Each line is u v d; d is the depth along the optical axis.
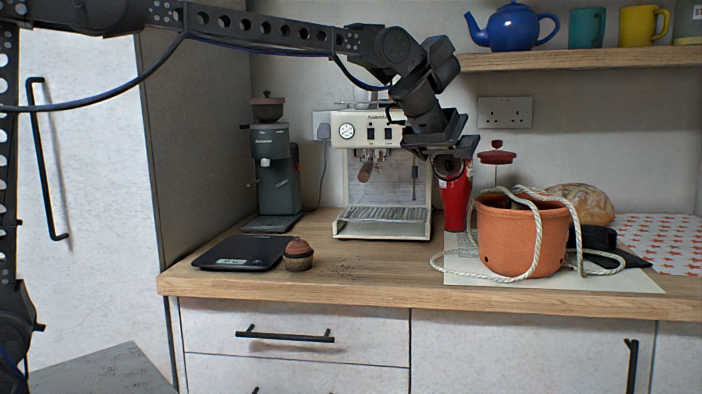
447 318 0.957
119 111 0.984
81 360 0.810
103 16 0.544
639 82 1.337
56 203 1.054
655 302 0.844
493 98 1.400
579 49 1.145
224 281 0.979
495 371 0.963
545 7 1.337
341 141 1.164
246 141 1.489
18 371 0.552
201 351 1.071
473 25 1.257
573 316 0.914
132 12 0.578
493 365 0.962
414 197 1.166
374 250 1.132
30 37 0.983
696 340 0.885
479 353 0.961
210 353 1.075
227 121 1.356
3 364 0.519
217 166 1.300
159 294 1.012
